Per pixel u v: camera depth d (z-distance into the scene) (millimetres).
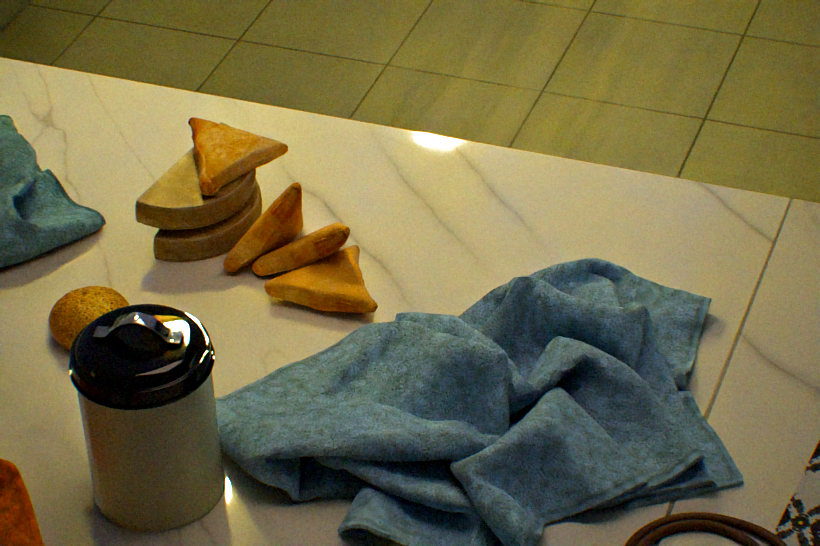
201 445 1617
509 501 1588
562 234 1934
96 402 1568
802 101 3772
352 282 1846
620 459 1651
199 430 1607
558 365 1689
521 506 1624
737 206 1960
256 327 1840
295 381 1766
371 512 1615
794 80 3828
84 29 4054
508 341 1759
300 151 2056
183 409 1582
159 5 4117
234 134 1924
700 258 1898
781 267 1884
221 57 3956
